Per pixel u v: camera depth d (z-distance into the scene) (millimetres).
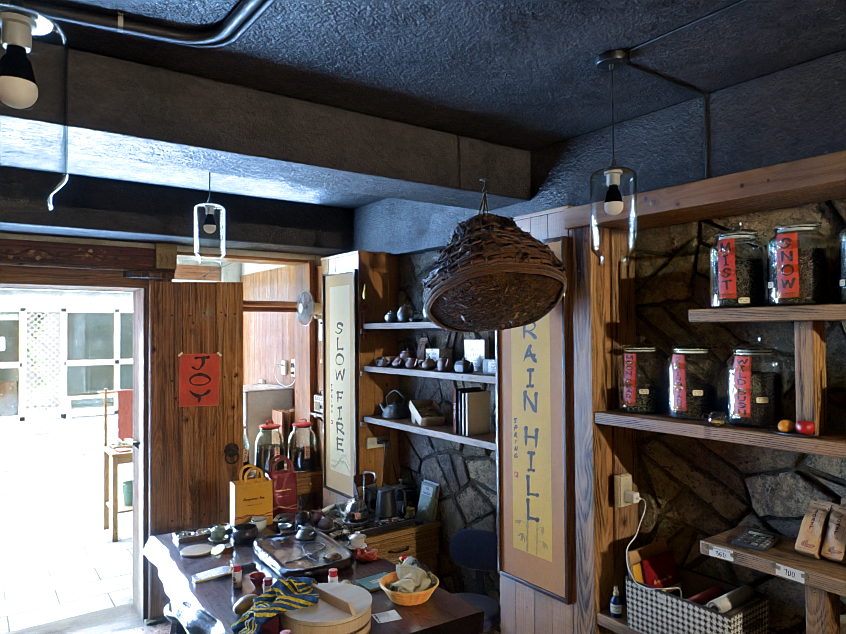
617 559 2565
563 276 2387
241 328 4323
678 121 2469
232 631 2298
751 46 1980
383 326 3823
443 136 2790
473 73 2173
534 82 2256
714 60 2082
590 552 2500
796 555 1983
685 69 2152
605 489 2529
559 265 2385
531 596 2770
